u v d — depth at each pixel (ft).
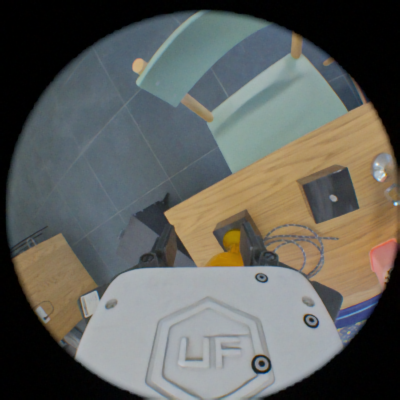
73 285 5.754
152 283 0.253
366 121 0.805
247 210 1.187
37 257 5.094
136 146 3.996
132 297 0.230
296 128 1.730
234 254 0.769
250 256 0.403
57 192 5.452
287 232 1.154
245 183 1.131
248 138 1.907
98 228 5.335
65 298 5.324
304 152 0.969
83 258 6.194
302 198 1.055
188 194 4.006
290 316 0.196
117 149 4.177
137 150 4.023
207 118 1.836
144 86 0.932
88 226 5.466
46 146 4.954
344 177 0.808
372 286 1.077
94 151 4.411
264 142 1.872
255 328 0.185
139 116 3.731
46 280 5.049
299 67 1.521
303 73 1.531
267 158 1.042
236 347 0.169
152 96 3.500
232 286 0.243
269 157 1.037
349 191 0.820
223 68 2.953
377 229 0.962
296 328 0.182
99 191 4.808
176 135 3.635
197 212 1.306
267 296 0.225
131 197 4.526
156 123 3.674
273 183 1.079
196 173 3.782
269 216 1.155
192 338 0.180
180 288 0.242
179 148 3.710
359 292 1.124
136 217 2.894
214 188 1.205
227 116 1.894
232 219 1.135
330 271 1.147
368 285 1.086
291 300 0.218
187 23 0.726
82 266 6.338
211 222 1.299
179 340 0.178
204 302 0.220
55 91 4.185
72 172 4.917
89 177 4.759
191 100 1.405
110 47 3.351
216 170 3.631
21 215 7.012
